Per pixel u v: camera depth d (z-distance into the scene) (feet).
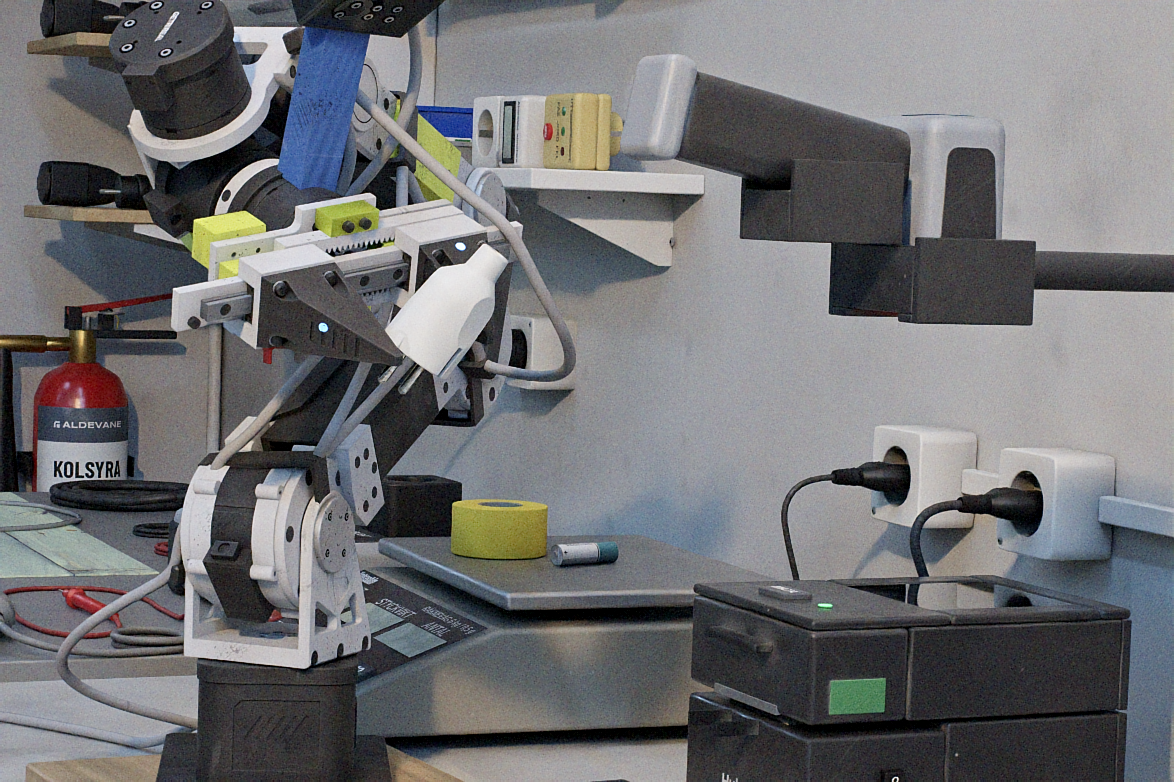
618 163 7.721
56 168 10.345
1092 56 5.554
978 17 5.957
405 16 4.475
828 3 6.586
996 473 5.856
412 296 4.308
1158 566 5.336
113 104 11.197
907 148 4.009
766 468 6.873
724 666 4.950
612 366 7.752
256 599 4.813
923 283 3.941
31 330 11.134
